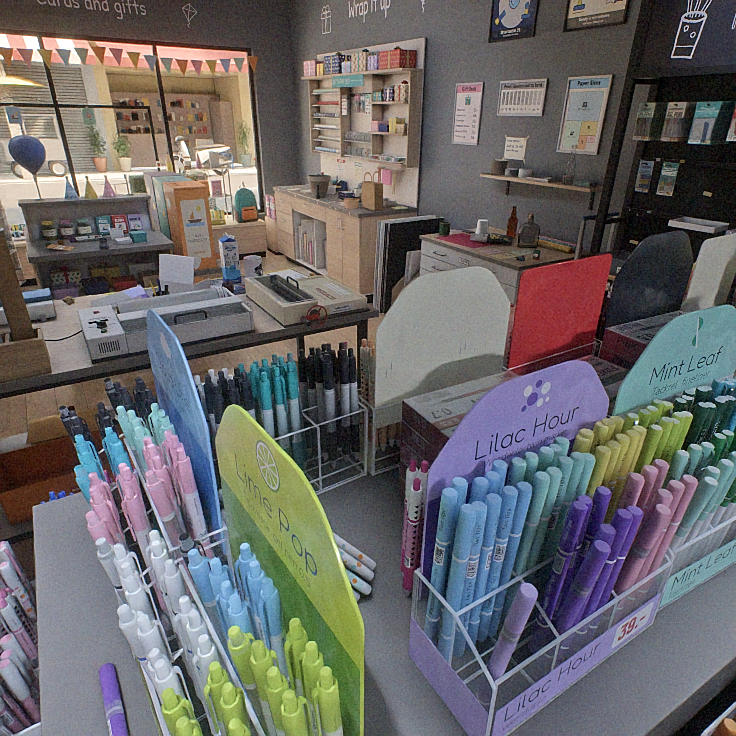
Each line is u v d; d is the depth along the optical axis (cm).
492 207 434.2
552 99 364.6
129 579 32.0
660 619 47.1
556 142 369.1
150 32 592.5
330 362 57.2
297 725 24.4
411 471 44.1
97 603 48.1
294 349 431.3
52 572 51.3
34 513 58.6
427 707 40.0
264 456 29.5
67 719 39.2
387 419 62.7
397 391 61.7
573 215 370.1
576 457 38.0
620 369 68.5
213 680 27.2
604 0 319.7
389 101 487.0
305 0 616.1
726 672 44.7
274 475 28.9
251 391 52.9
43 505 59.7
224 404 53.7
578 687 41.5
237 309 230.8
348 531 56.3
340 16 562.1
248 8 632.1
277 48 664.5
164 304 226.2
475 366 66.4
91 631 45.6
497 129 411.8
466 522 33.4
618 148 295.7
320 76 575.6
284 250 665.2
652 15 267.1
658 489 38.1
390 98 490.4
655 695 41.1
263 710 28.5
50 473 241.6
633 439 41.1
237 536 39.5
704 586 50.5
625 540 37.0
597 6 324.1
